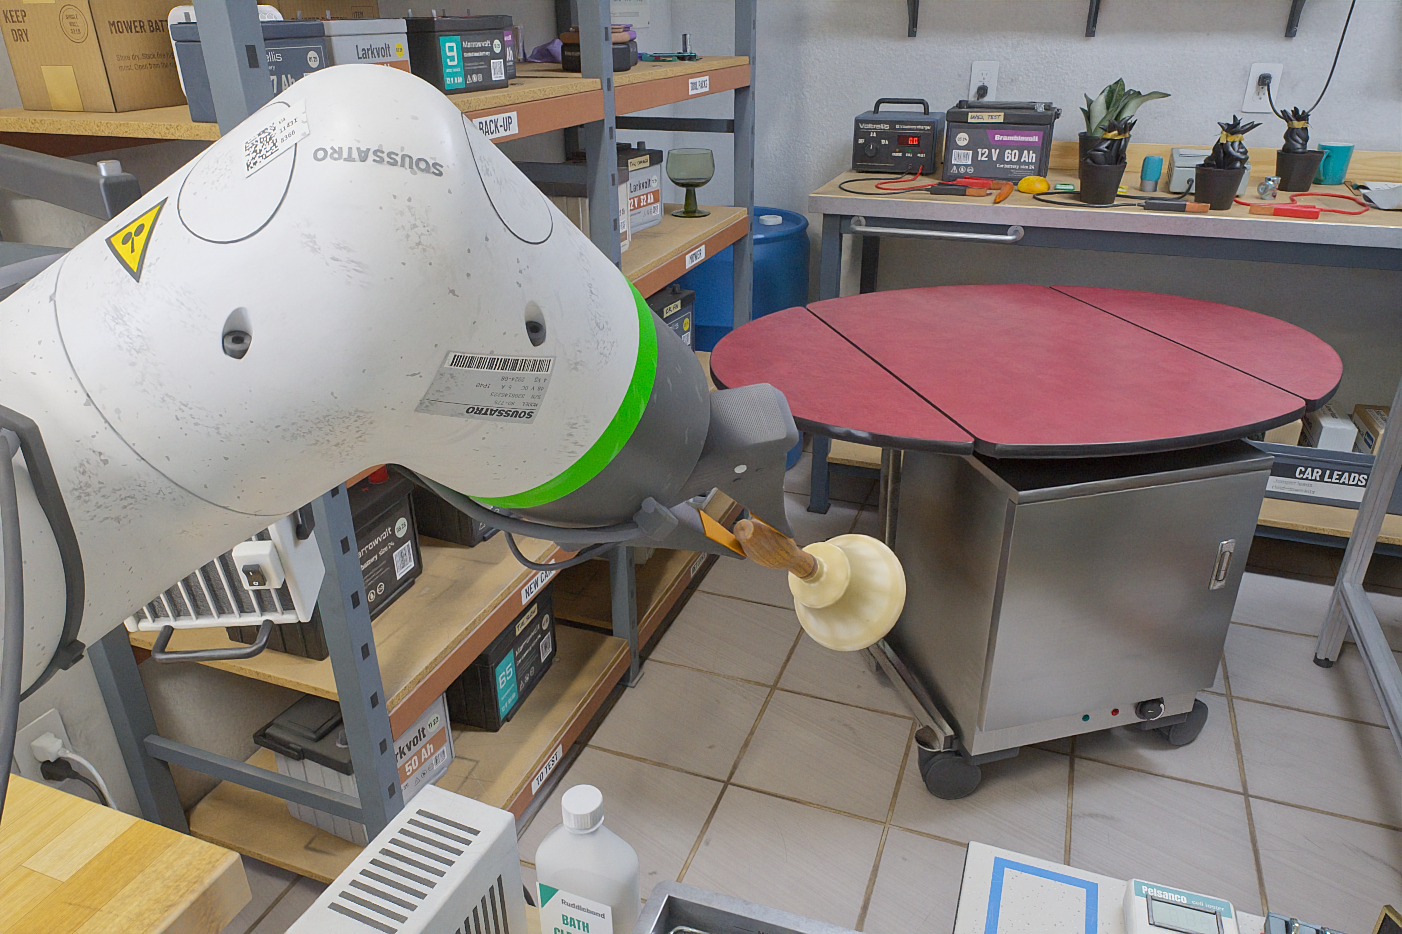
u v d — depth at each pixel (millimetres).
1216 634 1685
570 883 750
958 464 1617
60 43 1107
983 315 1983
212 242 255
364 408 276
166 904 629
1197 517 1558
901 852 1686
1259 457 1544
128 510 281
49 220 1271
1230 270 2719
